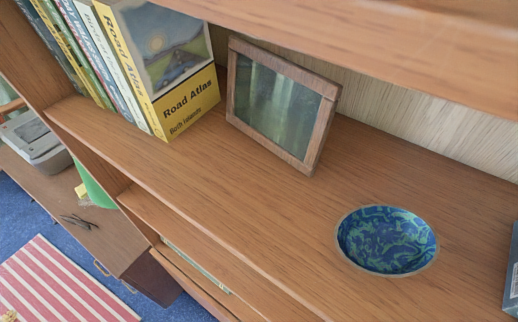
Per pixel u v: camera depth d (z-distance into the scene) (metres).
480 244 0.304
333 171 0.372
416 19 0.062
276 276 0.286
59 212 1.046
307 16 0.076
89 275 1.495
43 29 0.393
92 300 1.415
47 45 0.419
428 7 0.061
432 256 0.265
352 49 0.075
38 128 1.152
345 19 0.070
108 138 0.418
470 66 0.061
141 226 0.813
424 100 0.353
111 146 0.408
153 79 0.338
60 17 0.337
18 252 1.586
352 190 0.352
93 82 0.421
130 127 0.433
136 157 0.393
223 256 0.584
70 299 1.420
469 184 0.355
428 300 0.269
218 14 0.094
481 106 0.065
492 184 0.354
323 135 0.316
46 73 0.447
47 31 0.397
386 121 0.406
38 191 1.109
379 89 0.380
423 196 0.344
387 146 0.399
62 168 1.159
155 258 0.970
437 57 0.064
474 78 0.062
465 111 0.333
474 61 0.060
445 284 0.278
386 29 0.066
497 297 0.271
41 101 0.458
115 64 0.330
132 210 0.659
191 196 0.350
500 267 0.289
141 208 0.661
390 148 0.396
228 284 0.548
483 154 0.354
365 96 0.400
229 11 0.091
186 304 1.402
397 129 0.404
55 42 0.411
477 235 0.311
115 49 0.312
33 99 0.448
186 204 0.343
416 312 0.263
